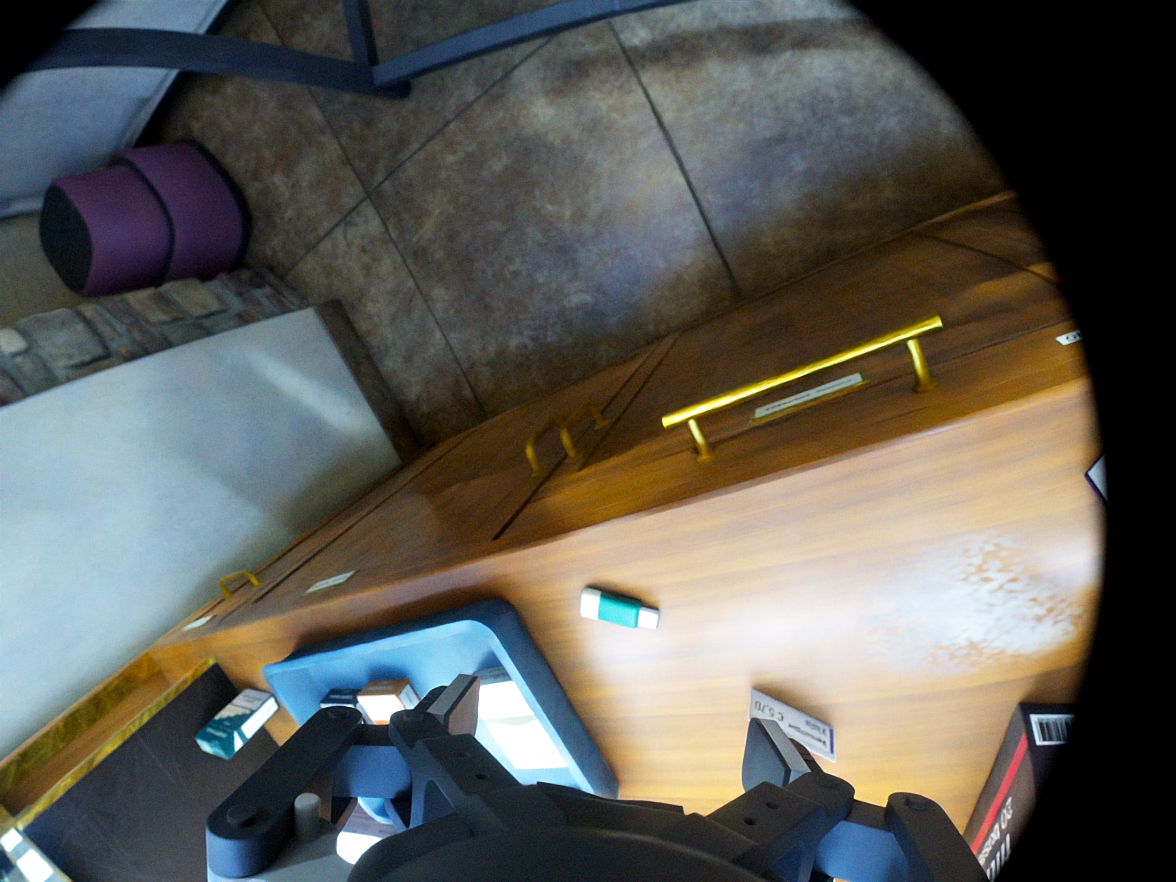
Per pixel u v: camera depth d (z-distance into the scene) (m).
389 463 1.404
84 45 0.520
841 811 0.107
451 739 0.119
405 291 1.310
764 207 0.903
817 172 0.839
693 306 1.038
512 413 1.159
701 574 0.322
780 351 0.507
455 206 1.157
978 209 0.624
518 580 0.390
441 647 0.460
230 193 1.359
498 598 0.408
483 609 0.389
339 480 1.265
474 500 0.605
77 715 0.711
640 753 0.416
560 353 1.206
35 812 0.496
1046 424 0.204
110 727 0.742
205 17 1.056
